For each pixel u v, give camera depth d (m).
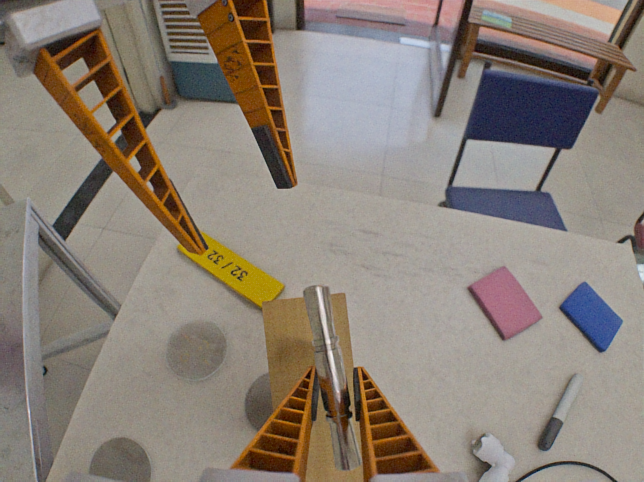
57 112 2.058
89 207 1.601
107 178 1.715
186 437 0.307
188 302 0.387
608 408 0.330
